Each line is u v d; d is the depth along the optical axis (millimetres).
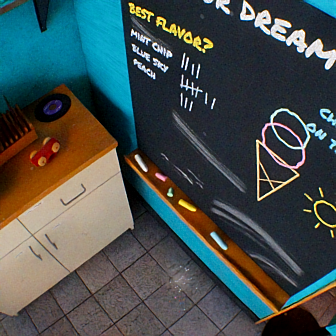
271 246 858
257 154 686
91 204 1222
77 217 1205
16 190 944
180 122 895
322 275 710
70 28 1118
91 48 1141
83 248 1406
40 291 1357
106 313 1436
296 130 545
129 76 993
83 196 1146
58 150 1045
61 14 1040
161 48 751
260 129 631
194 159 955
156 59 801
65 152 1040
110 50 1014
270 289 953
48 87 1235
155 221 1759
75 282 1527
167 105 900
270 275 965
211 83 677
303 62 444
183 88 780
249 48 524
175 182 1188
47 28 1037
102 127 1108
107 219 1398
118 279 1550
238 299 1391
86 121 1127
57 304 1444
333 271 673
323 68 418
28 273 1180
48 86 1231
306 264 750
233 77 607
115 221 1469
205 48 621
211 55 620
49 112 1159
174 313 1444
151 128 1086
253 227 886
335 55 384
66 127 1111
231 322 1409
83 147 1052
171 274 1572
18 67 1053
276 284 962
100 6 885
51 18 1019
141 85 961
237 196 865
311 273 751
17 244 1011
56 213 1083
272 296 937
